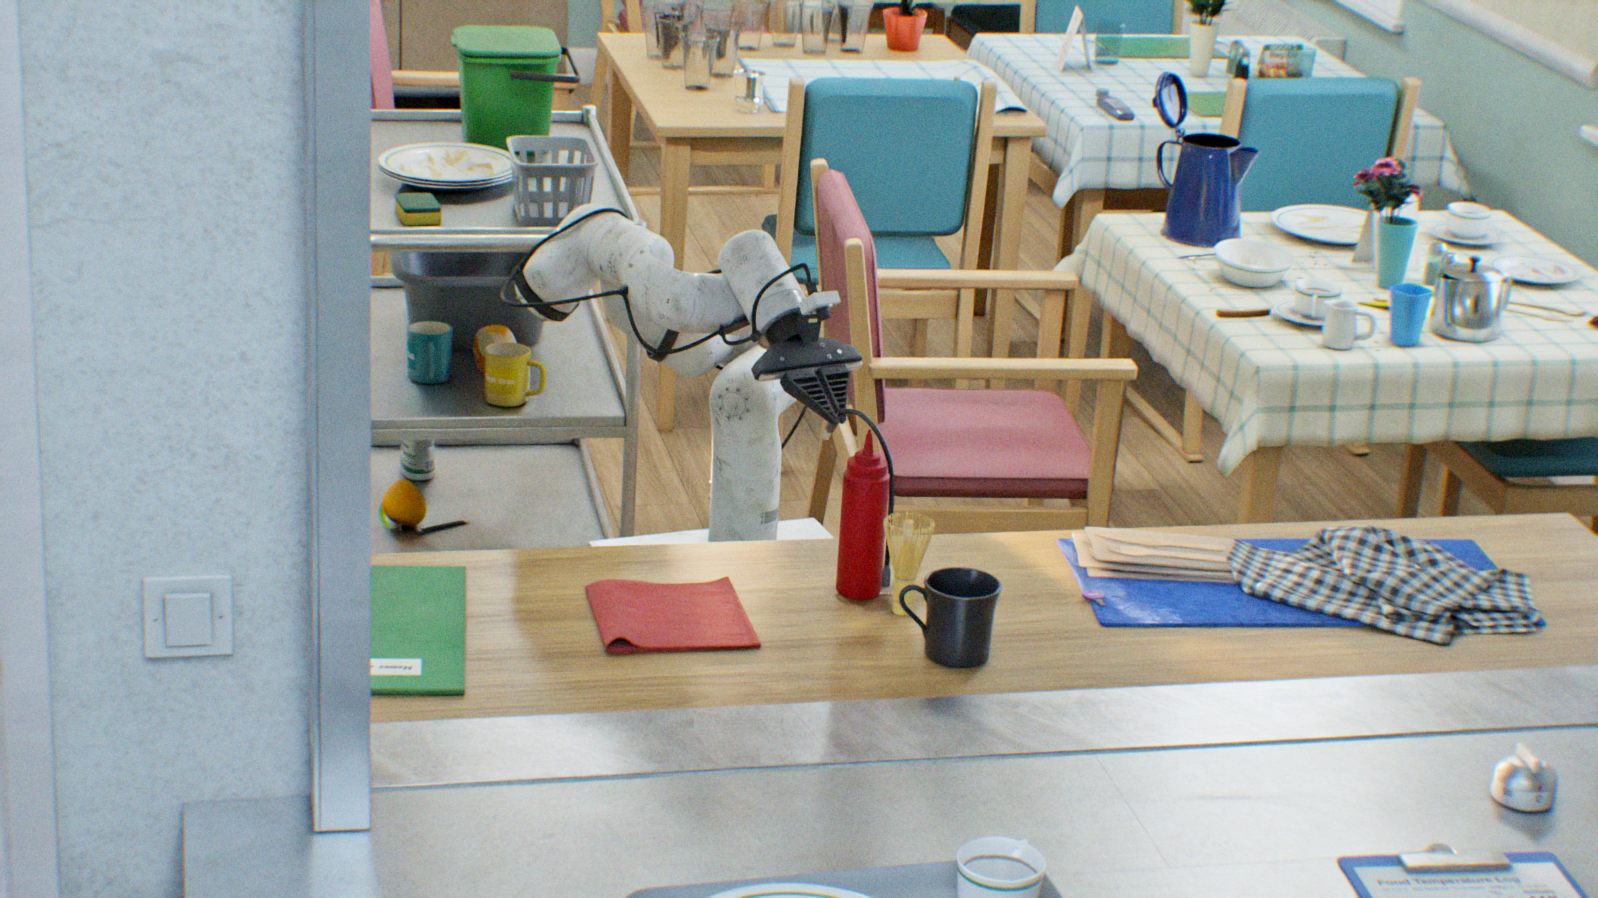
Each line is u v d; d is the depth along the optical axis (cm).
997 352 638.7
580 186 478.6
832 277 501.9
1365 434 477.0
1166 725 298.5
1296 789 286.6
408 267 527.3
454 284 498.6
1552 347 485.7
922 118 583.9
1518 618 329.4
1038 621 322.5
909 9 676.2
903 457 495.6
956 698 301.9
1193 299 500.5
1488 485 520.6
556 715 292.8
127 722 267.6
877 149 585.8
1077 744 293.1
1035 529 491.6
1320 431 474.6
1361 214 553.0
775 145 609.7
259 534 263.3
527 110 505.9
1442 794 287.3
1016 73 665.1
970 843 258.9
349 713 262.9
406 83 651.5
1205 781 287.2
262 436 259.7
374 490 530.0
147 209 249.4
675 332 366.3
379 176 490.9
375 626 309.5
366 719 263.5
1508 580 340.2
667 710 295.3
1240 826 278.4
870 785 282.3
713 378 664.6
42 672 262.0
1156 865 270.0
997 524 490.4
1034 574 335.4
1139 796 283.2
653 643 309.9
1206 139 537.6
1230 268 506.8
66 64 243.1
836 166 586.3
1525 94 641.5
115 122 245.9
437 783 277.3
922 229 596.8
